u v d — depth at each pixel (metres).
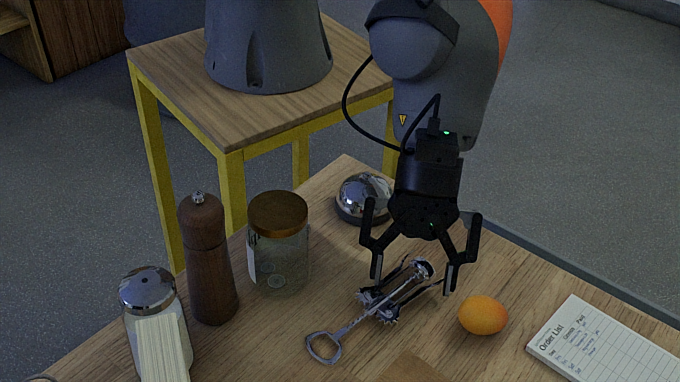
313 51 1.129
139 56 1.202
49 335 1.779
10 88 2.703
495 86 2.859
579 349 0.716
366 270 0.806
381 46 0.675
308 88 1.140
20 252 2.008
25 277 1.932
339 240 0.844
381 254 0.755
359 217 0.853
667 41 3.249
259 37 1.075
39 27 2.624
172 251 1.548
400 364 0.701
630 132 2.627
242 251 0.822
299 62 1.113
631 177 2.405
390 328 0.740
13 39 2.742
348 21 3.285
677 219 2.237
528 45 3.161
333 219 0.873
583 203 2.283
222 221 0.651
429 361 0.708
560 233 2.162
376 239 0.767
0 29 2.472
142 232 2.093
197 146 2.450
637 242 2.143
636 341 0.727
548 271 0.816
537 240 2.133
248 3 1.046
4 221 2.108
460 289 0.788
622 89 2.880
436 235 0.742
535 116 2.690
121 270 1.967
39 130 2.489
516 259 0.830
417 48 0.646
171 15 2.284
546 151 2.508
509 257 0.832
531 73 2.957
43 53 2.656
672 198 2.322
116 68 2.856
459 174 0.727
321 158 2.422
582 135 2.599
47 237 2.061
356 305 0.763
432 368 0.697
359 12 3.368
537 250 1.246
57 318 1.823
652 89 2.890
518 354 0.719
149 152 1.359
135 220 2.134
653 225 2.209
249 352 0.708
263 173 2.343
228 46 1.100
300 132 1.096
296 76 1.118
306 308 0.757
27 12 2.525
